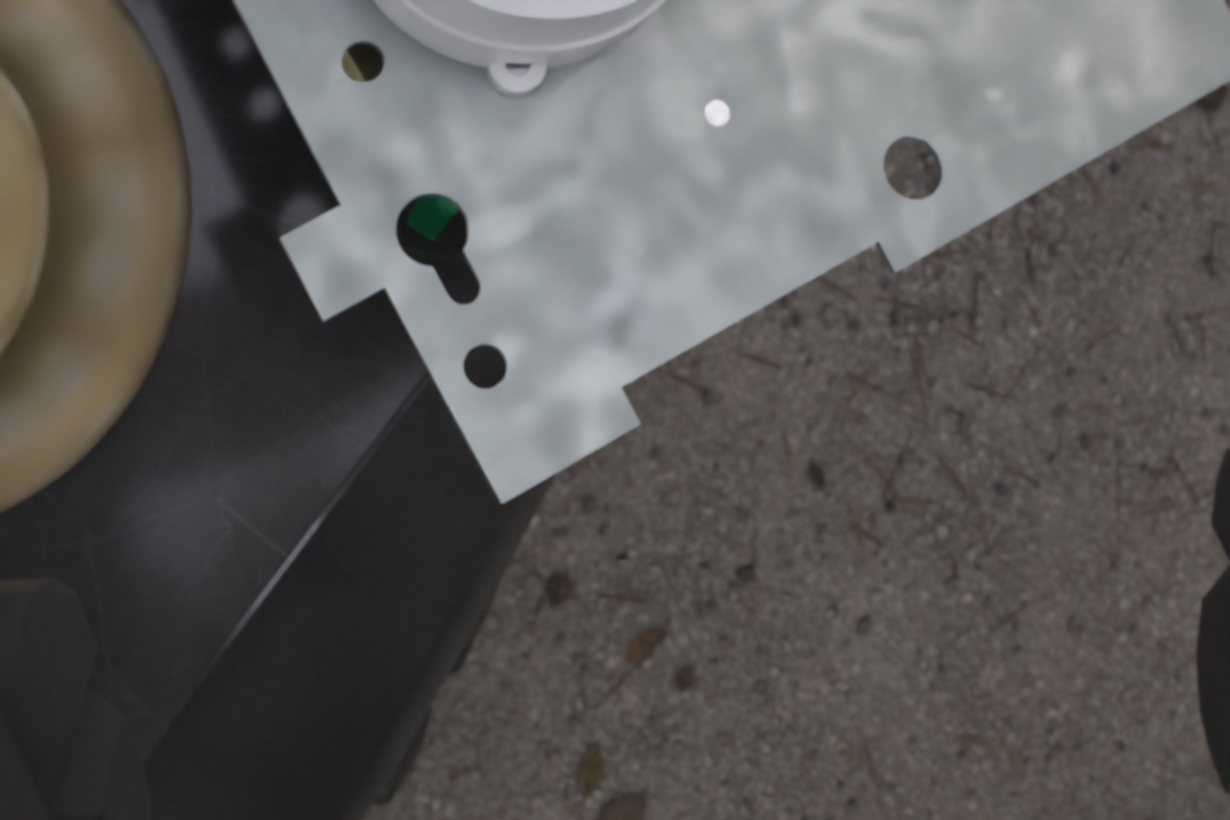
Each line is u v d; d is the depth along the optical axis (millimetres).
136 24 206
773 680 1456
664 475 1395
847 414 1447
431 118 180
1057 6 199
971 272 1472
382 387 226
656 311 184
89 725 75
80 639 73
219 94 213
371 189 178
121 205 196
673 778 1435
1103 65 200
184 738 351
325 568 375
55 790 71
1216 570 1619
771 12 190
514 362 180
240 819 361
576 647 1386
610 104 185
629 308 183
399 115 179
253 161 216
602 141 184
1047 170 197
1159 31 202
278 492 223
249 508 222
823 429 1440
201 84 212
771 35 190
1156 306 1550
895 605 1489
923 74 194
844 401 1444
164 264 207
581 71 184
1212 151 1553
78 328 193
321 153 177
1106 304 1528
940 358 1472
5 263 155
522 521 427
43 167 159
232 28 213
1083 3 200
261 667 364
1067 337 1517
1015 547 1526
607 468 1377
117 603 217
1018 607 1536
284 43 177
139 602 218
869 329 1444
